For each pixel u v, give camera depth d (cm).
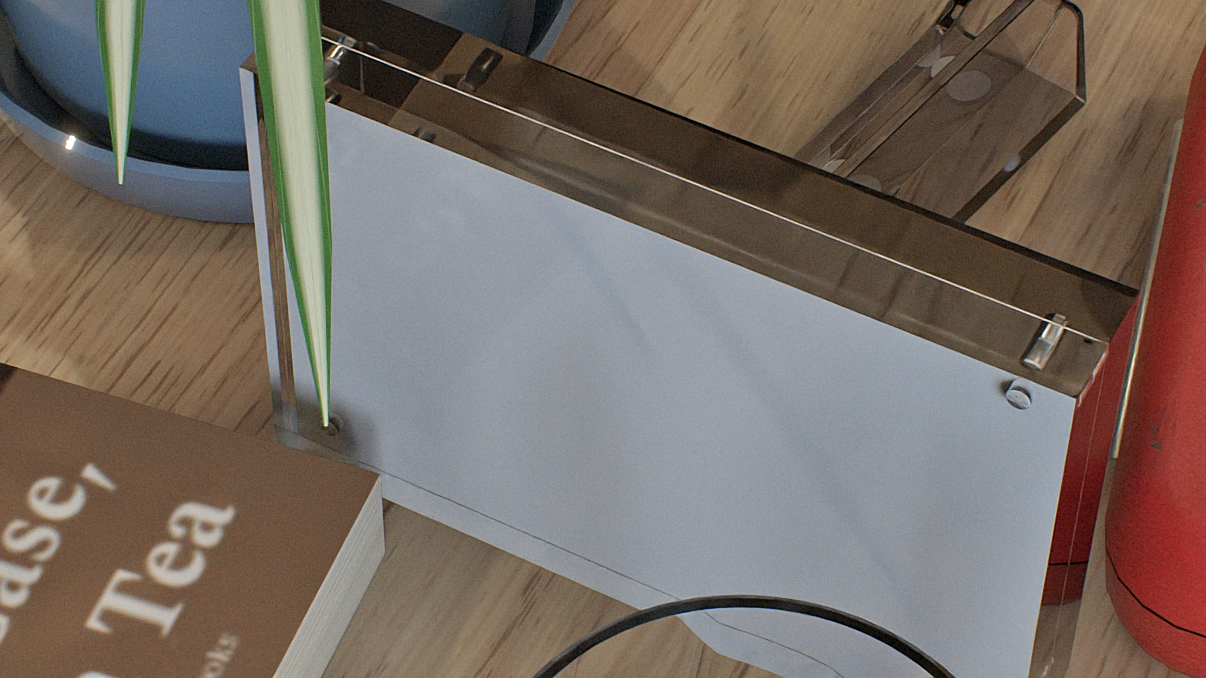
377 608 62.7
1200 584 59.2
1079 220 69.2
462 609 62.7
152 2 64.3
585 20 73.1
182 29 64.9
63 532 60.8
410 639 62.2
